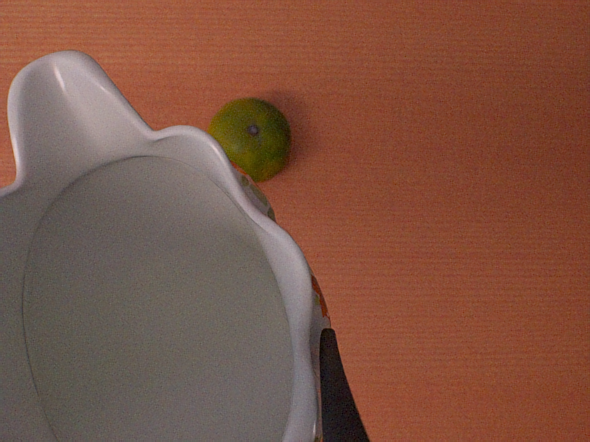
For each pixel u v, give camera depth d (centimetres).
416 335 46.4
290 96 46.2
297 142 46.1
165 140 11.9
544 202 47.3
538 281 47.2
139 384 15.4
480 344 46.7
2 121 44.6
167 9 45.7
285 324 15.6
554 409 47.0
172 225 16.9
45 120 11.6
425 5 47.1
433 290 46.6
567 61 47.8
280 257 10.8
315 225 46.1
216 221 16.7
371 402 46.0
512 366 46.9
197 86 45.7
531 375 47.0
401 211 46.5
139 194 16.1
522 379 46.9
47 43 45.0
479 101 47.2
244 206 11.3
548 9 47.8
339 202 46.2
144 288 16.6
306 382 10.5
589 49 47.9
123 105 11.5
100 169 14.2
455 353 46.6
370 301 46.2
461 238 46.8
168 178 15.9
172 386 15.5
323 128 46.3
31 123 11.3
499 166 47.2
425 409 46.3
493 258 47.0
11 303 11.5
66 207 14.6
